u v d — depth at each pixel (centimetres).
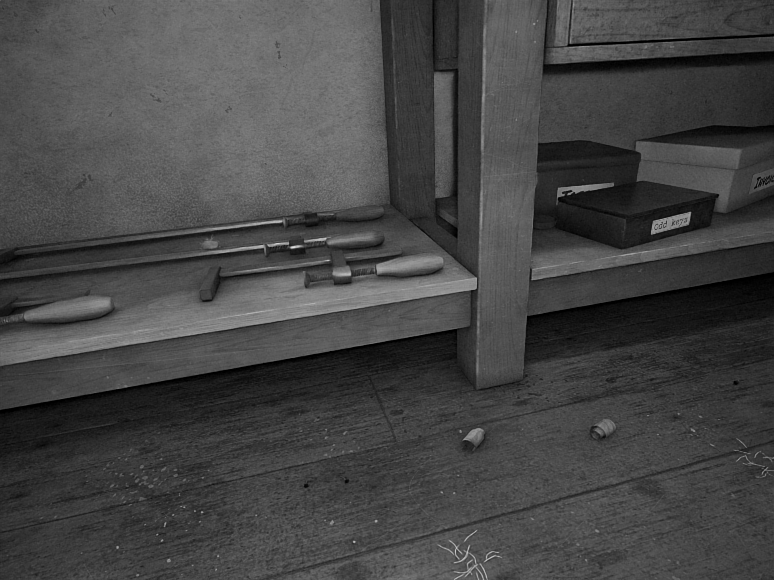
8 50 87.4
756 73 128.3
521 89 60.3
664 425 66.9
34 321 60.5
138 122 96.7
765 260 84.6
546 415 70.1
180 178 102.3
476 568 49.4
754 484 57.1
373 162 111.3
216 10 93.1
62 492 61.5
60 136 94.2
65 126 93.8
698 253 77.3
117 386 63.4
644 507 55.0
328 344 69.0
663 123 126.7
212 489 60.7
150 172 100.5
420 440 66.7
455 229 110.8
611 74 118.1
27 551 53.9
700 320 92.8
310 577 49.4
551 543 51.5
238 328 64.7
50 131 93.5
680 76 123.0
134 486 61.8
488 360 74.5
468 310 72.9
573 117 119.7
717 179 89.2
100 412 76.3
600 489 57.8
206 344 64.4
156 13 90.9
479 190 64.2
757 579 46.8
